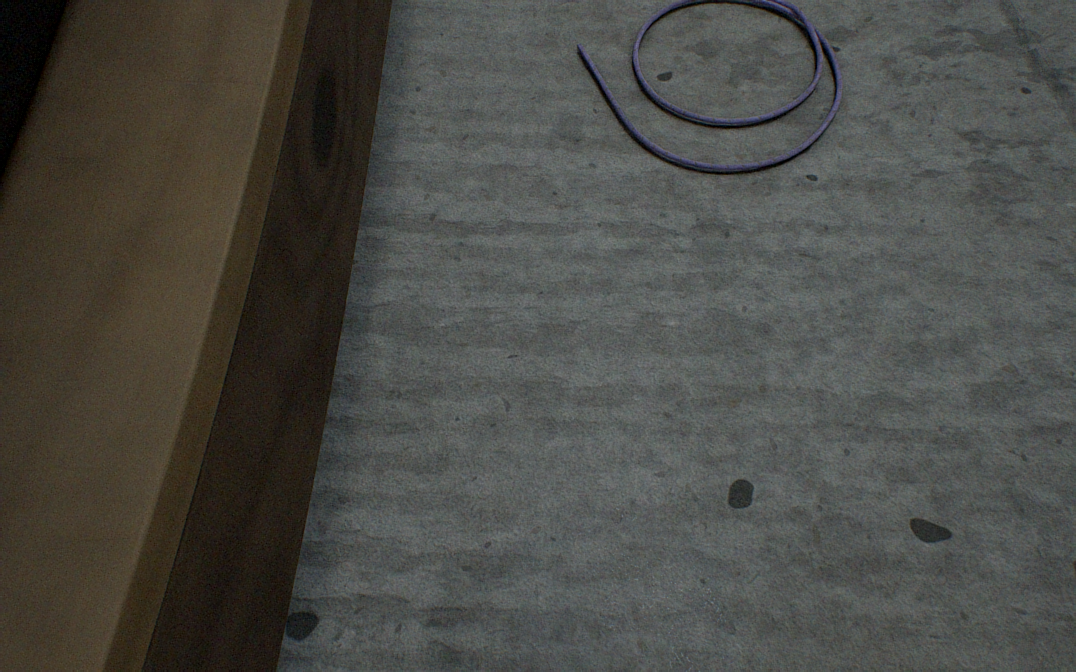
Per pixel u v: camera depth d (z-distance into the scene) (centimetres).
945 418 42.4
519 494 40.4
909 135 52.5
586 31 58.2
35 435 19.7
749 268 47.4
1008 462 41.2
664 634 37.0
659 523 39.6
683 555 38.8
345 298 34.1
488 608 37.6
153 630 19.0
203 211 23.2
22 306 21.5
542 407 42.8
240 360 23.3
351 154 35.2
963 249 47.9
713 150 52.2
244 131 24.7
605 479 40.7
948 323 45.3
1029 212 49.2
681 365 44.1
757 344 44.7
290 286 27.4
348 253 34.6
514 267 47.6
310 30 30.0
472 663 36.4
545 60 56.7
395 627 37.3
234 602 23.4
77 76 25.8
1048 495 40.4
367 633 37.2
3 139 23.1
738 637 36.9
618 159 51.9
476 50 57.2
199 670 21.4
